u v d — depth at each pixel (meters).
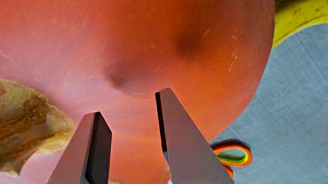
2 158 0.123
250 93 0.169
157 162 0.178
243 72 0.147
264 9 0.145
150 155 0.169
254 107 0.399
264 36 0.150
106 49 0.118
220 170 0.076
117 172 0.167
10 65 0.123
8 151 0.125
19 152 0.126
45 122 0.134
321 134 0.434
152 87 0.129
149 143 0.159
